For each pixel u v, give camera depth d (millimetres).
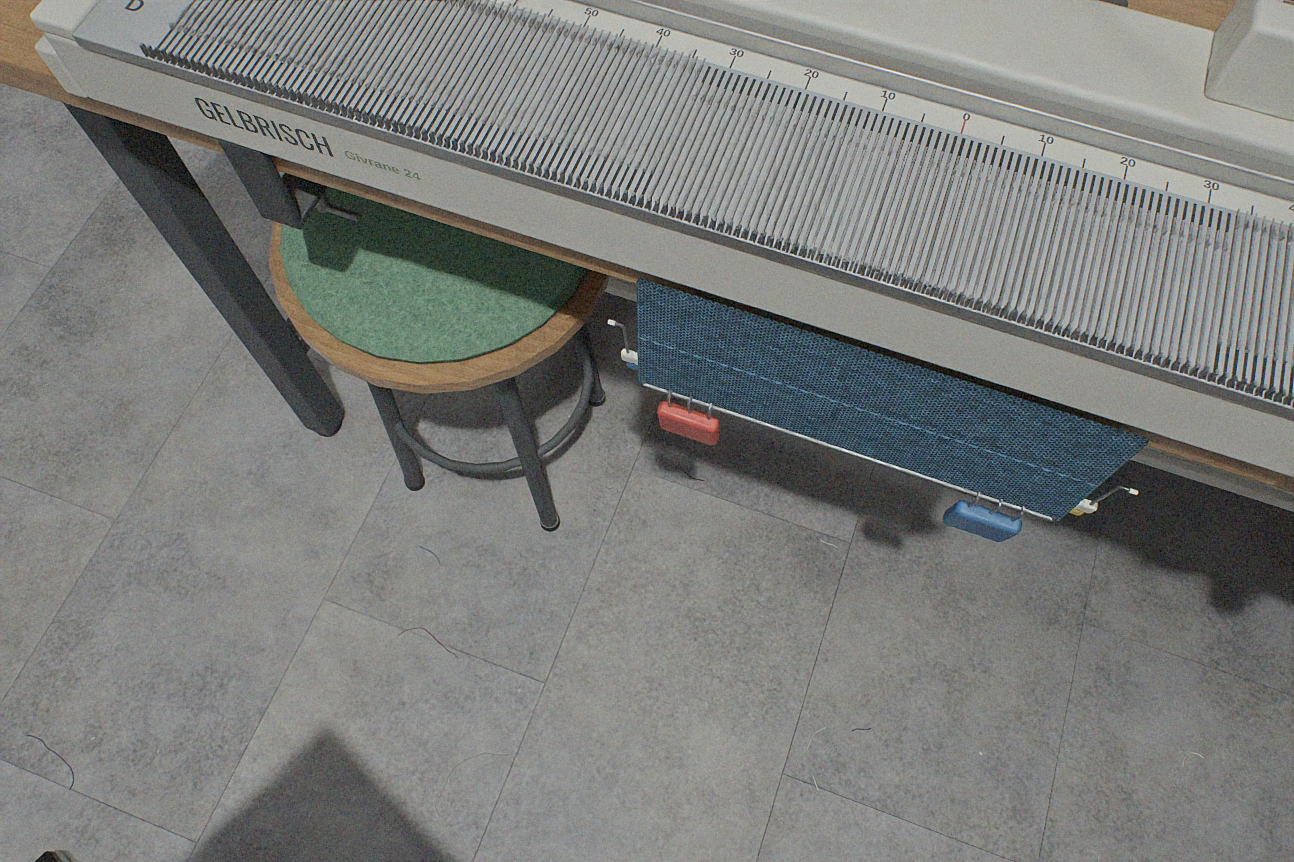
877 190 529
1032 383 540
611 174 533
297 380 1195
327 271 873
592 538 1291
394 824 1145
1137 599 1264
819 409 640
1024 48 546
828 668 1224
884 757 1181
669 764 1175
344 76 559
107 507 1303
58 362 1391
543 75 561
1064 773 1175
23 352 1397
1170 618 1254
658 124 547
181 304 1432
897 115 551
